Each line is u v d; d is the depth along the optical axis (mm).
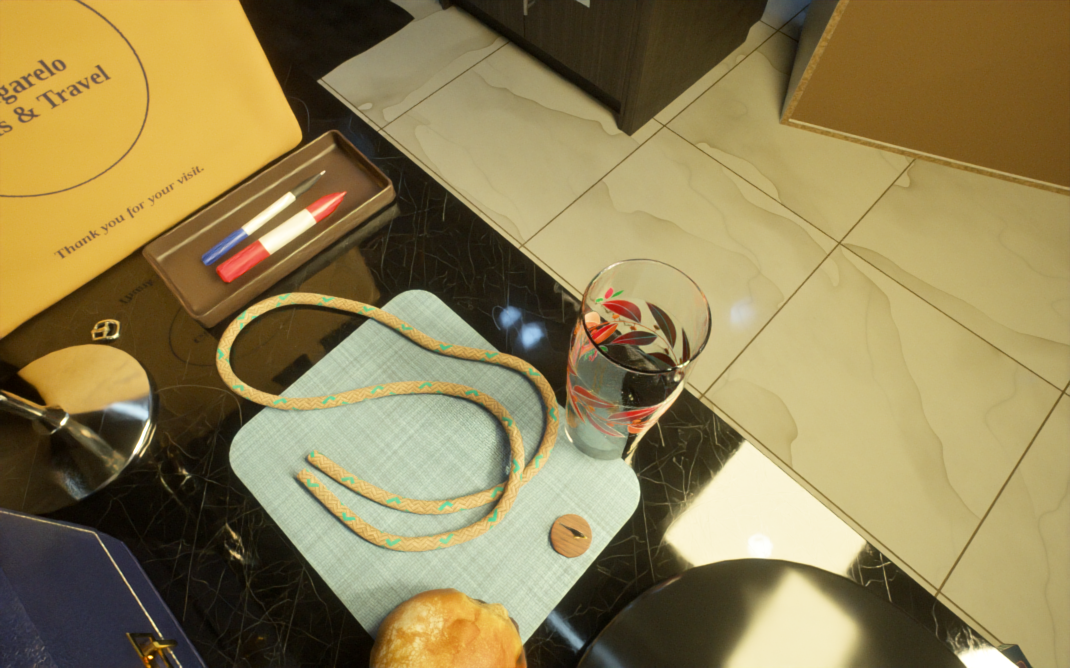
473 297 526
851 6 1470
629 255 1614
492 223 1664
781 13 2059
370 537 426
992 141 1643
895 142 1750
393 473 455
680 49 1668
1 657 279
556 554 428
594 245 1629
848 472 1349
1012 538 1284
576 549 427
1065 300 1545
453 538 424
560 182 1728
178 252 546
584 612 413
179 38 456
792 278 1579
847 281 1574
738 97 1878
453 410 477
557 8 1661
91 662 299
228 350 498
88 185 479
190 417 478
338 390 486
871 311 1534
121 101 456
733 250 1620
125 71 444
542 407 478
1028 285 1566
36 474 446
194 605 416
